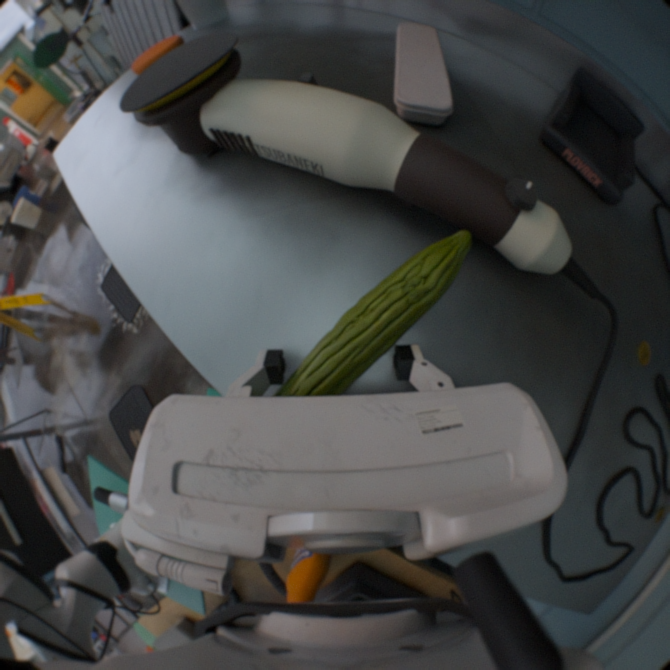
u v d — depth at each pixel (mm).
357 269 191
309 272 194
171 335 201
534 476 76
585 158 153
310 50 228
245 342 194
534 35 132
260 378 151
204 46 123
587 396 162
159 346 1172
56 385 1253
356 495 85
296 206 201
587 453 156
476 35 194
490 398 112
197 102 142
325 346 158
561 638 121
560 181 181
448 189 137
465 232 146
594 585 124
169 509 74
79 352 1242
